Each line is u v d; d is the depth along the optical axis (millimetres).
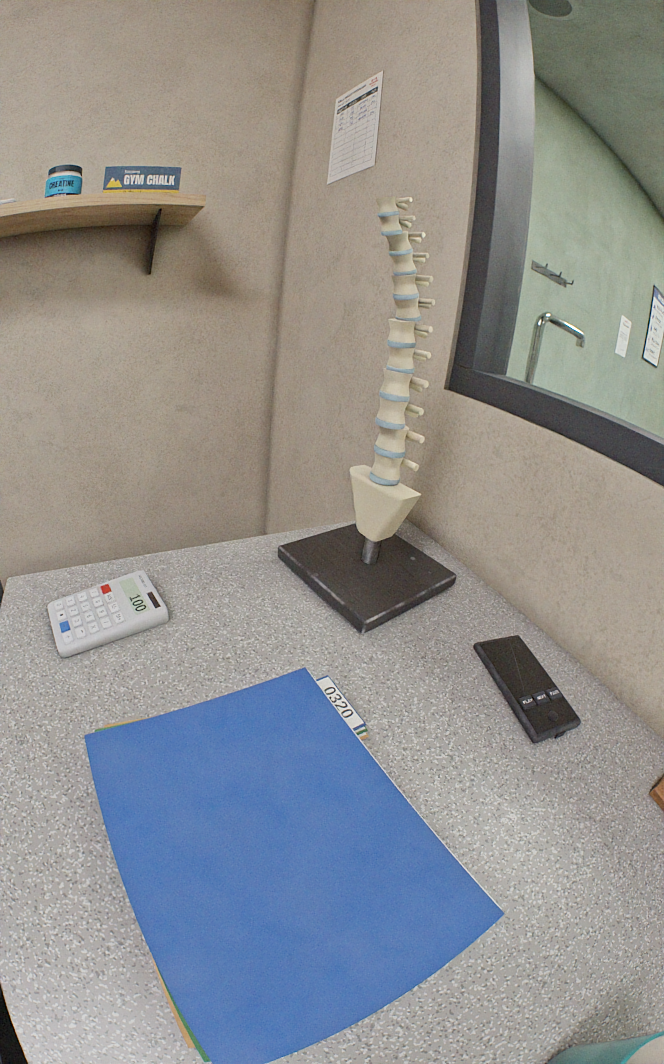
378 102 549
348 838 247
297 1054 110
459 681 436
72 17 326
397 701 409
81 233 796
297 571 587
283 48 653
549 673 447
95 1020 105
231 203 927
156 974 155
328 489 1060
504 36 261
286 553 603
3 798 243
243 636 475
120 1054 85
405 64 441
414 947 169
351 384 886
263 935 177
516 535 553
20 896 174
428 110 459
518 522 547
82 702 357
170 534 1386
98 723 341
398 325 424
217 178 868
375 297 747
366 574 572
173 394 1159
